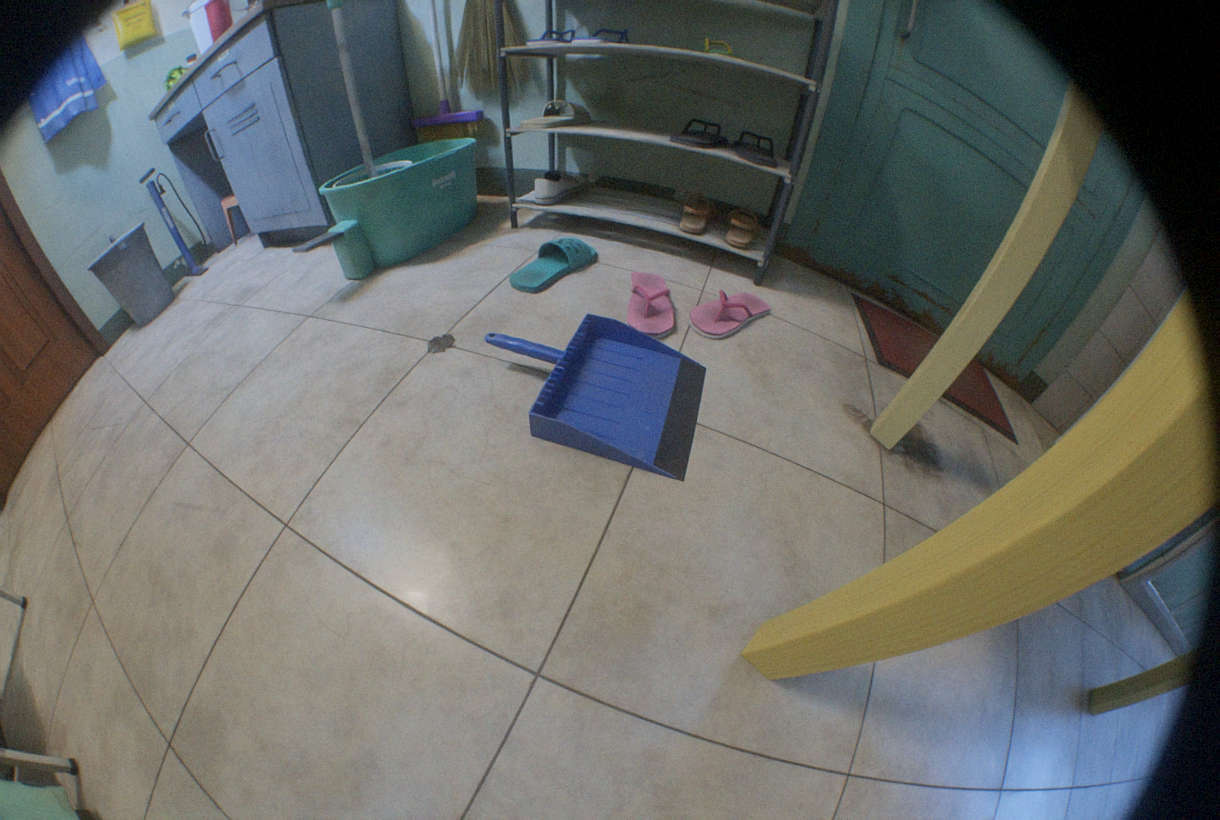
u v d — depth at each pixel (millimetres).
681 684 361
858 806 260
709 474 491
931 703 307
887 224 613
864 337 682
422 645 385
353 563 433
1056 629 301
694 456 506
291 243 1030
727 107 582
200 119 551
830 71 372
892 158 466
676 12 398
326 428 544
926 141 370
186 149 696
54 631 314
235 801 262
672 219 783
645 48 396
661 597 411
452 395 568
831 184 617
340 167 761
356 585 418
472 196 876
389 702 351
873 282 763
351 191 607
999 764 223
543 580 424
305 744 317
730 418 541
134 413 616
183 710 312
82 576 388
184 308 892
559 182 791
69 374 737
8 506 471
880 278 741
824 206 676
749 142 638
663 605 406
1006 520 99
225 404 593
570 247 717
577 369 587
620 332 604
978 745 253
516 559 437
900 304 758
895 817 238
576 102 712
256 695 339
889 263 692
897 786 260
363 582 420
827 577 412
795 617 306
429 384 582
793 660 292
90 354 817
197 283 1005
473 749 330
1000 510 107
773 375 594
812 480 485
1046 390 549
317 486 489
